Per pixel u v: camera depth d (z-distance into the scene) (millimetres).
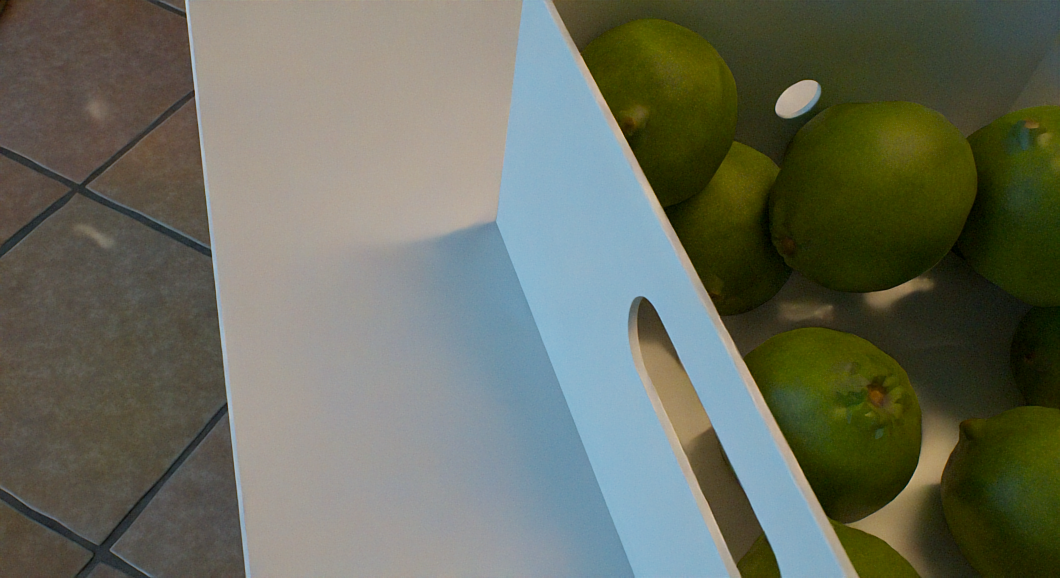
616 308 286
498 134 438
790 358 294
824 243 309
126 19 1813
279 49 457
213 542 1205
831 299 394
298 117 430
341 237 389
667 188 310
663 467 273
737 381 221
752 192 342
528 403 350
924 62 405
